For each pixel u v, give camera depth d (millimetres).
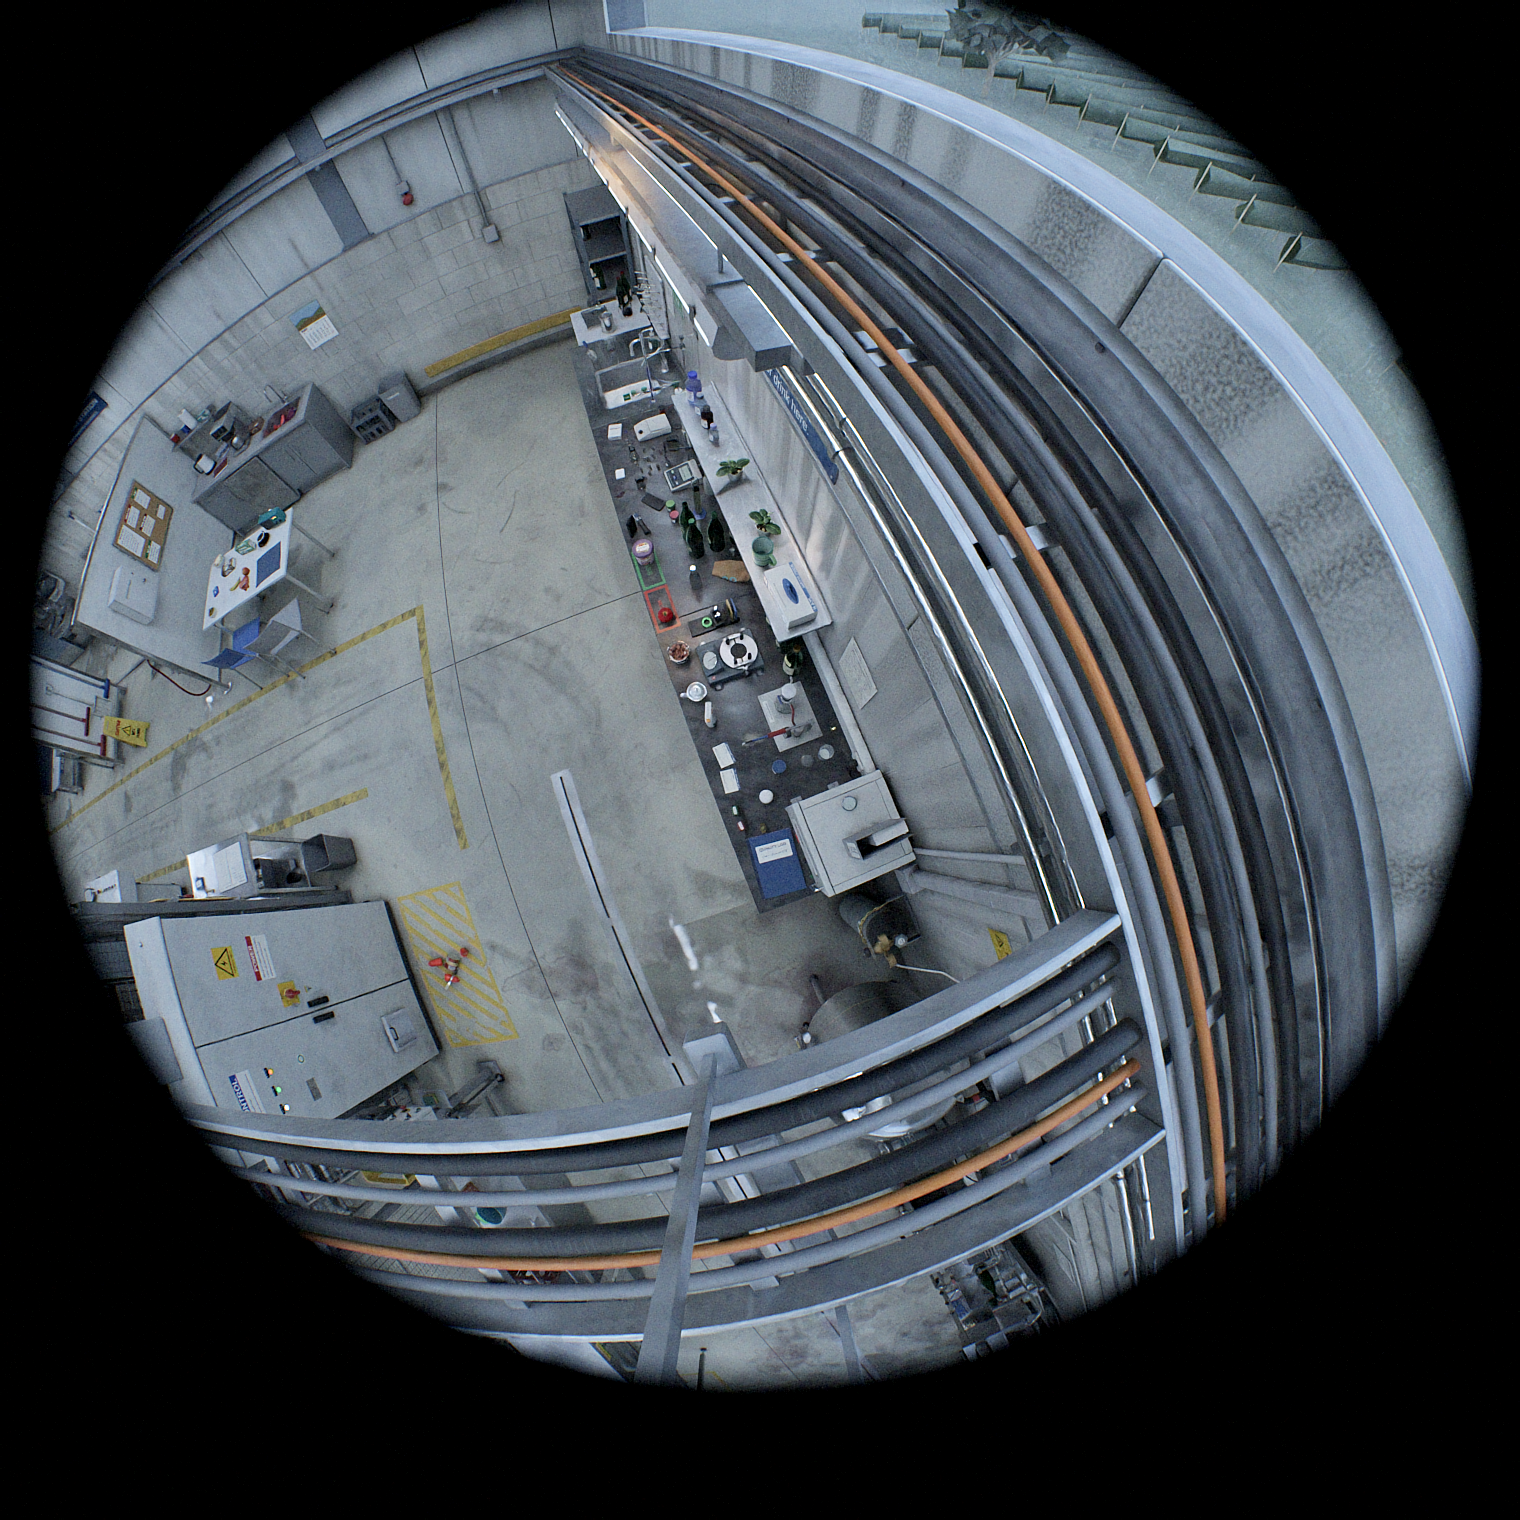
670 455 2959
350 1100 1599
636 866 3143
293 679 3442
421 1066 2603
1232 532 405
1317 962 310
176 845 2897
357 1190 259
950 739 1400
